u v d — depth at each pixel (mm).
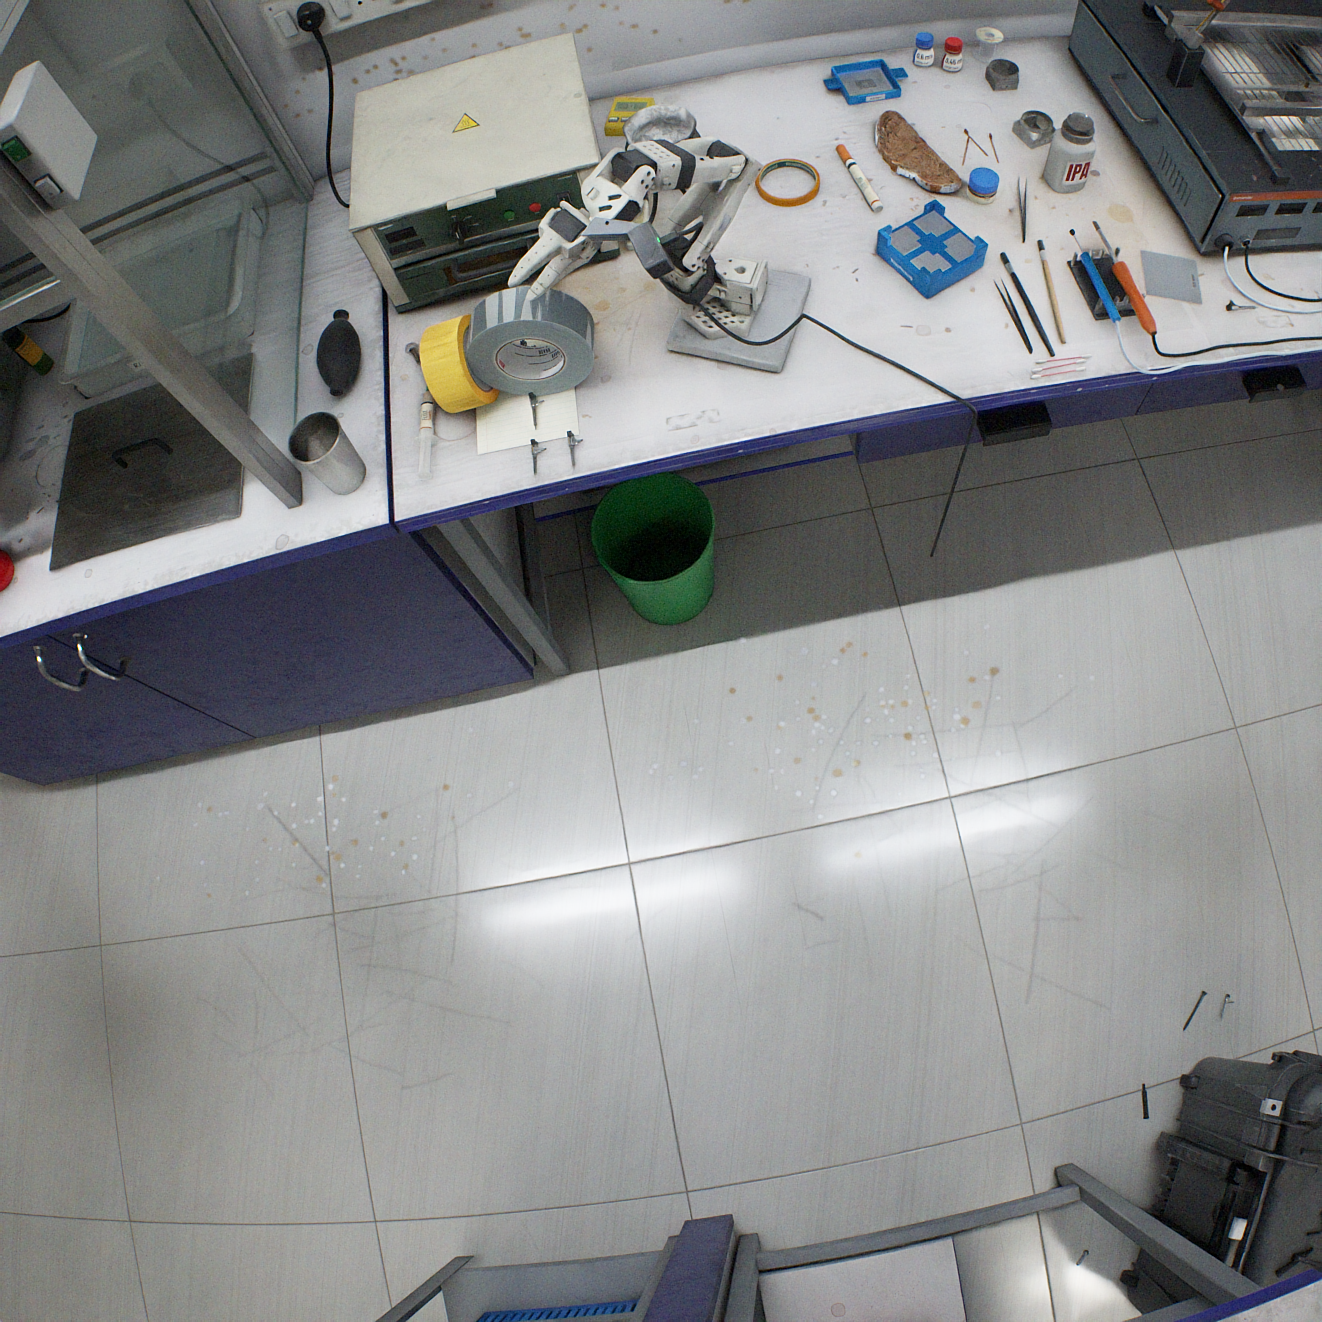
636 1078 1546
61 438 1190
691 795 1689
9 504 1167
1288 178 908
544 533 1891
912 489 1823
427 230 1023
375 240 1019
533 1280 1363
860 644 1738
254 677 1460
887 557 1785
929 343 1048
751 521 1843
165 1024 1667
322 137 1212
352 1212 1518
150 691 1427
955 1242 1390
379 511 1067
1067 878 1559
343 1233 1506
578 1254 1458
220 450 1126
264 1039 1637
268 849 1755
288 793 1786
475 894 1680
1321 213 959
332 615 1304
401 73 1140
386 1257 1485
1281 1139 1038
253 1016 1653
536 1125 1539
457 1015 1615
